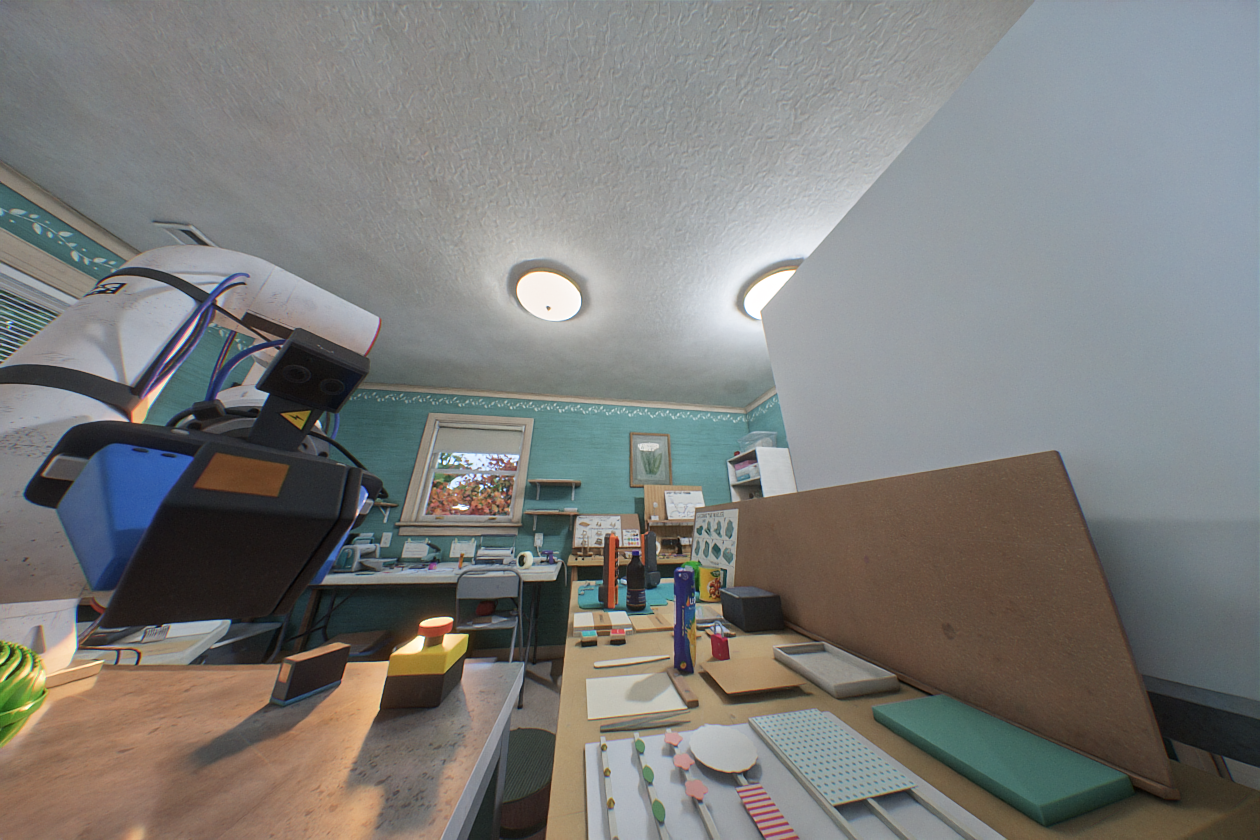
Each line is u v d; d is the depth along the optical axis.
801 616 0.680
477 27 0.790
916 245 0.595
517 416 3.016
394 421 2.784
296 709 0.311
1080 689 0.292
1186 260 0.307
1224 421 0.282
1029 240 0.435
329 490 0.108
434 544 2.473
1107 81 0.362
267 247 1.425
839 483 0.738
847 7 0.755
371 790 0.217
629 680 0.465
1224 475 0.280
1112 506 0.348
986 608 0.381
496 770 0.350
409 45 0.817
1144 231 0.335
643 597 0.853
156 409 1.558
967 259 0.510
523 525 2.651
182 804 0.194
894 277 0.636
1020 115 0.447
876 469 0.649
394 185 1.176
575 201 1.251
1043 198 0.421
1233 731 0.266
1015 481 0.386
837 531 0.645
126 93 0.867
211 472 0.086
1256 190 0.267
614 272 1.612
